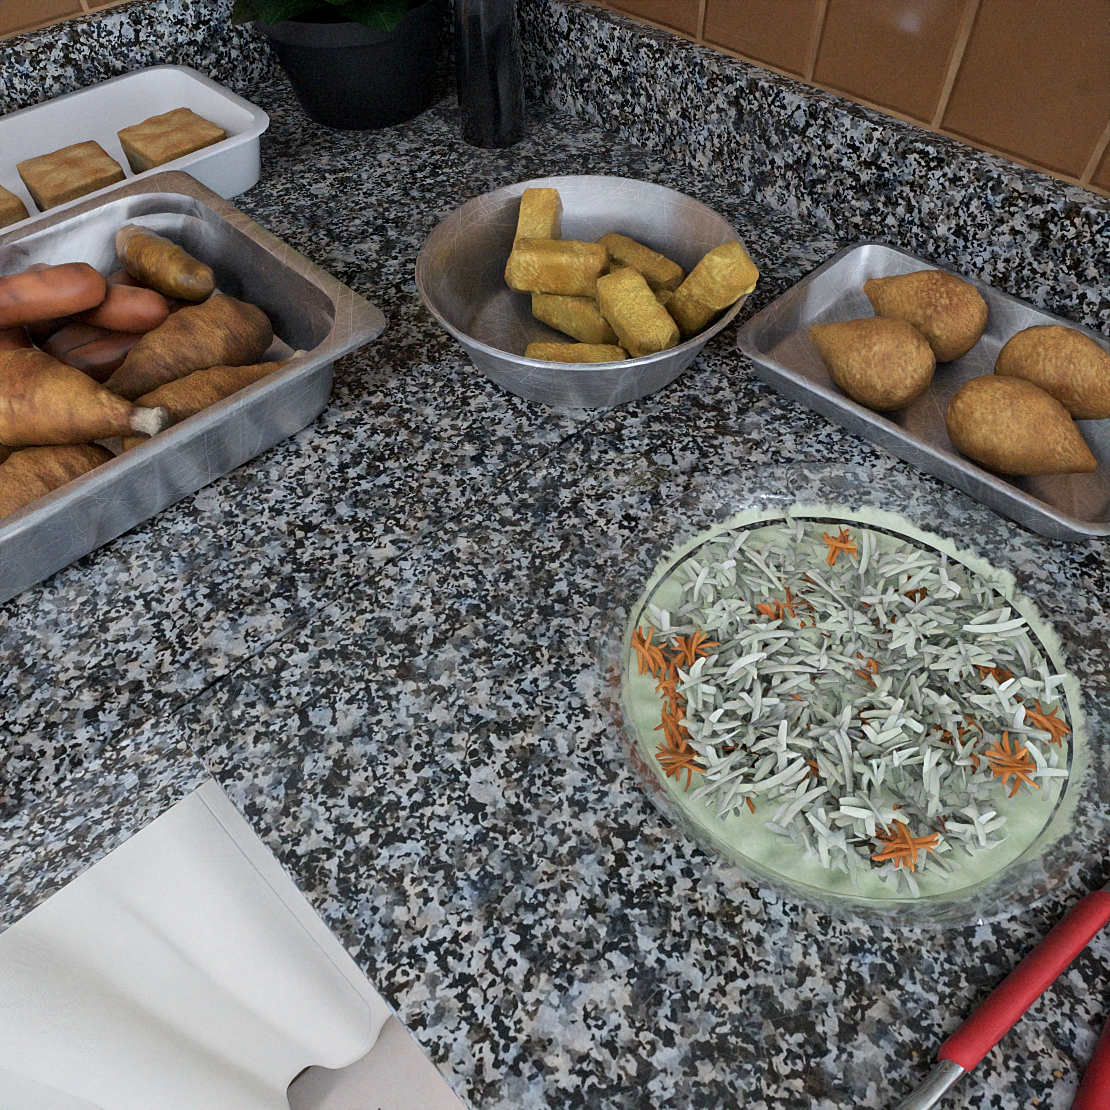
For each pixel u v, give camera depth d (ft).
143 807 1.509
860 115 2.024
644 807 1.302
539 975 1.160
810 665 1.350
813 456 1.751
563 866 1.249
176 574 1.591
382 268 2.185
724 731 1.234
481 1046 1.109
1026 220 1.870
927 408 1.826
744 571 1.474
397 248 2.240
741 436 1.790
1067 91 1.738
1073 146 1.785
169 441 1.501
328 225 2.313
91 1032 1.995
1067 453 1.584
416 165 2.503
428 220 2.320
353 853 1.266
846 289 2.069
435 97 2.769
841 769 1.224
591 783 1.327
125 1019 2.174
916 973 1.154
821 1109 1.061
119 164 2.284
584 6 2.454
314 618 1.525
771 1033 1.113
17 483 1.522
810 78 2.118
